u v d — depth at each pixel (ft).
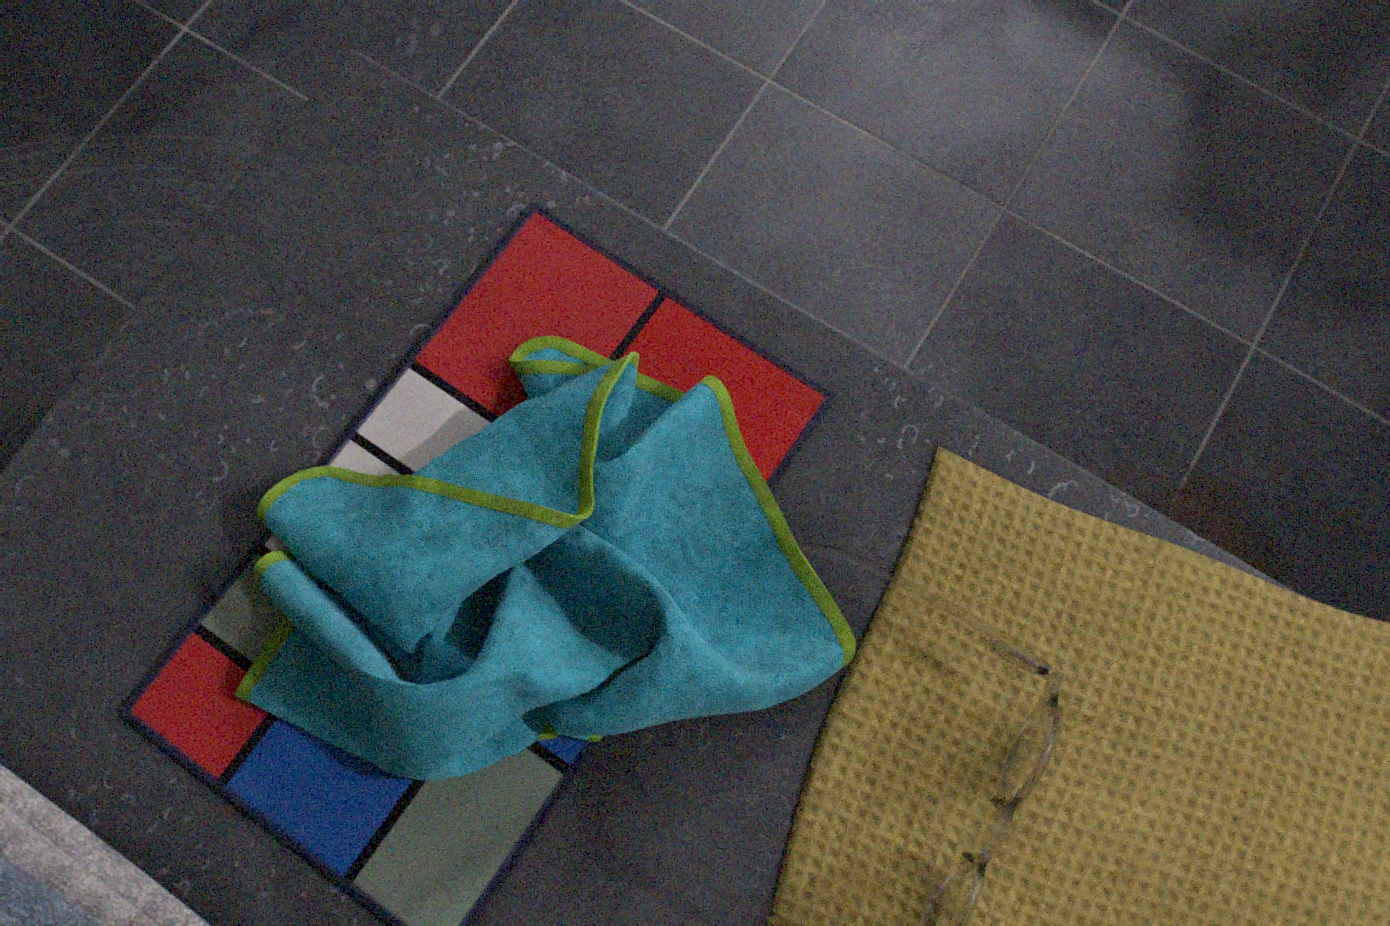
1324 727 1.474
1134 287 4.934
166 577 1.516
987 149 5.114
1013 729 1.470
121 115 5.117
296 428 1.575
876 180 5.065
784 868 1.419
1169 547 1.537
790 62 5.228
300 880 1.413
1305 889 1.417
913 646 1.496
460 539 1.415
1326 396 4.806
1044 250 4.978
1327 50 5.285
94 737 1.457
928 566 1.526
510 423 1.482
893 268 4.947
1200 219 5.030
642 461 1.448
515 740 1.433
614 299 1.625
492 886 1.405
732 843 1.431
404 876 1.407
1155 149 5.125
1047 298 4.915
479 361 1.596
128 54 5.206
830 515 1.549
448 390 1.583
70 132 5.091
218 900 1.405
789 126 5.136
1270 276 4.957
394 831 1.422
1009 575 1.525
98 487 1.549
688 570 1.501
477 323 1.612
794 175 5.068
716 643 1.467
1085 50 5.265
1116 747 1.466
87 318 4.842
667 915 1.407
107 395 1.586
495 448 1.470
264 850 1.422
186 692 1.466
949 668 1.489
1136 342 4.863
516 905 1.408
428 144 1.700
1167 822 1.440
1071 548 1.535
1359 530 4.645
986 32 5.285
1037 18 5.311
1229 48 5.281
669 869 1.421
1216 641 1.504
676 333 1.611
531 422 1.468
